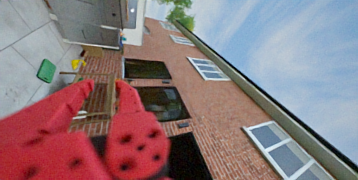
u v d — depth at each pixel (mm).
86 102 1927
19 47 1120
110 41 2101
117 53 3207
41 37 1415
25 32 1194
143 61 3594
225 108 2927
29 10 1255
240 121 2715
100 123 1734
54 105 55
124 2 1674
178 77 3401
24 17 1190
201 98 2950
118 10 1706
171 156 4351
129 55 3537
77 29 1796
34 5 1328
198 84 3433
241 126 2594
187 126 2119
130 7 1771
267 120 3068
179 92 2871
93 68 2613
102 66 2760
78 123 1556
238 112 2960
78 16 1652
